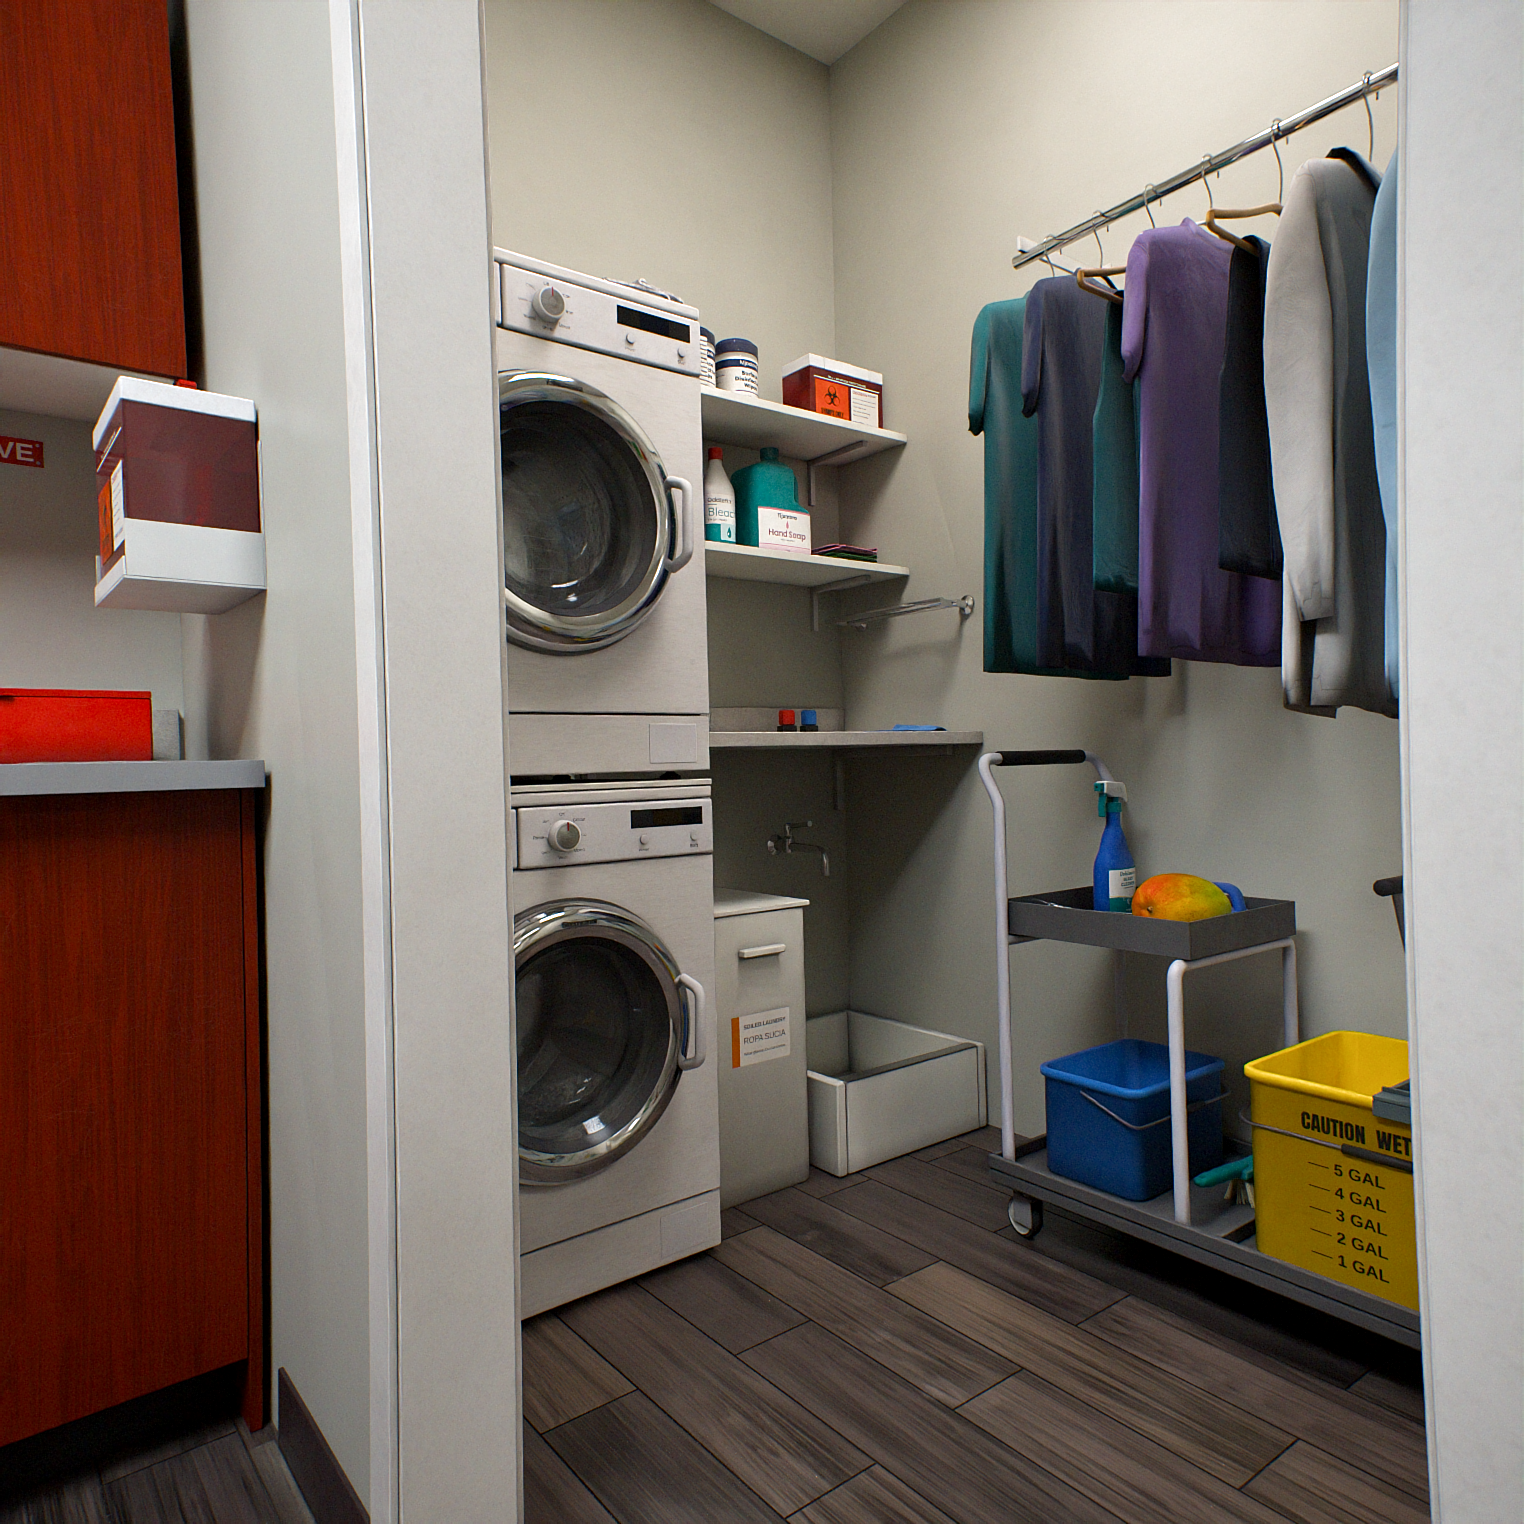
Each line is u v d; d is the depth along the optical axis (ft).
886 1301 5.686
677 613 6.121
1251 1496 4.215
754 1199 7.015
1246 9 6.572
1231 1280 5.863
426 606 3.549
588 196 8.006
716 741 6.666
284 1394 4.579
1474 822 0.991
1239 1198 5.850
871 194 9.135
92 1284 4.394
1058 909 6.100
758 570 8.439
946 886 8.618
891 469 9.008
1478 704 0.986
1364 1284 4.884
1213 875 6.812
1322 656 4.711
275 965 4.718
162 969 4.544
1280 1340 5.282
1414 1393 4.865
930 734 7.885
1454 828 1.003
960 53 8.335
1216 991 6.818
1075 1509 4.146
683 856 6.135
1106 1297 5.694
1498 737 0.975
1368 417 5.206
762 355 9.022
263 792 4.828
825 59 9.434
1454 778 1.002
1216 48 6.720
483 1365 3.652
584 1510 4.196
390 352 3.488
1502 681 0.971
